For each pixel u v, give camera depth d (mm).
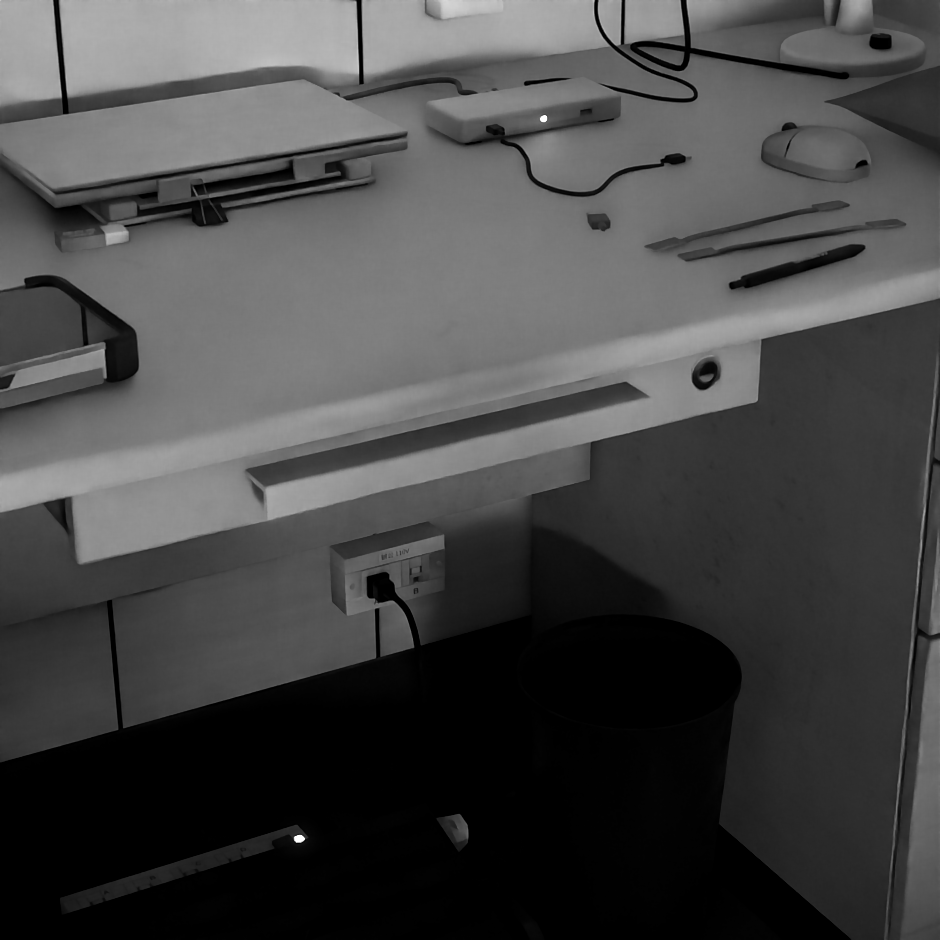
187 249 1710
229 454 1403
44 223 1770
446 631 2461
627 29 2274
